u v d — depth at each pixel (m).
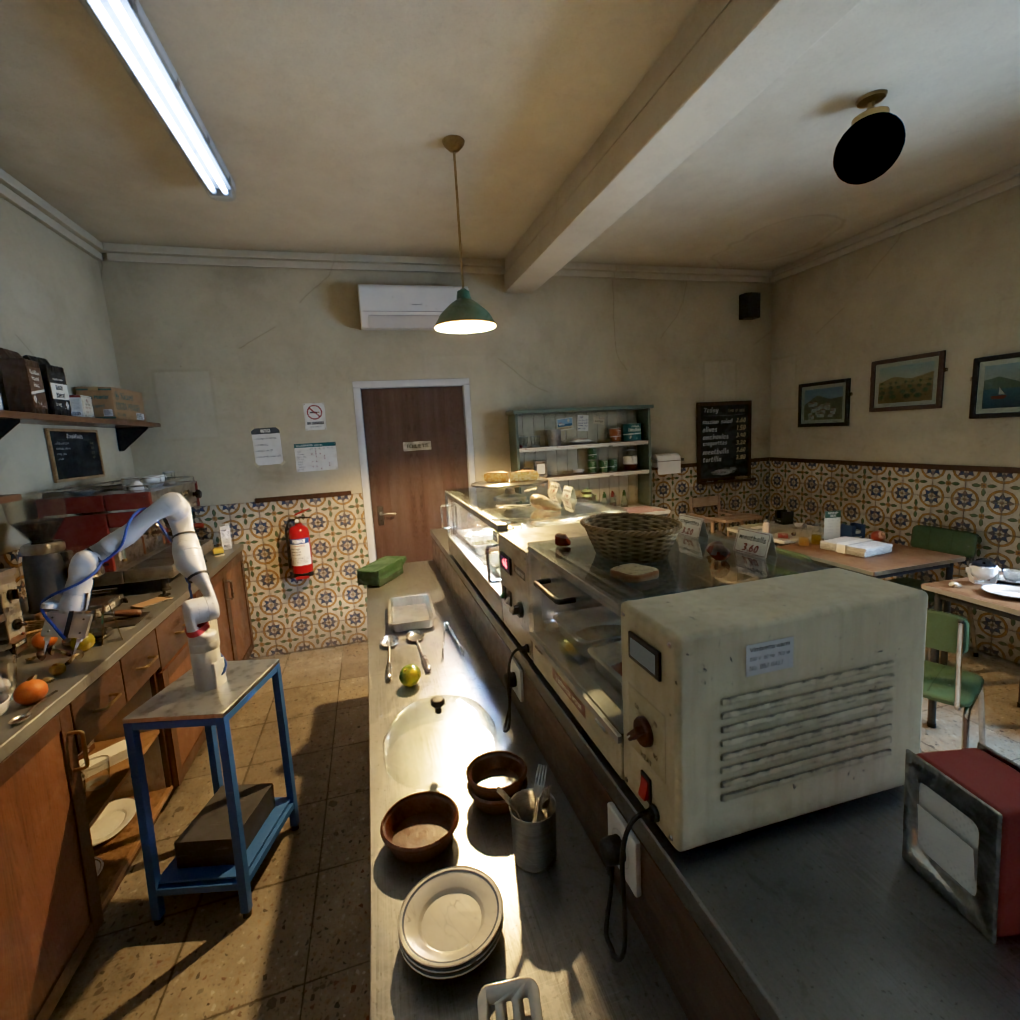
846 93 2.174
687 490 4.756
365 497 3.965
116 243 3.293
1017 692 2.885
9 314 2.444
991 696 2.854
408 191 2.786
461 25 1.690
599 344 4.342
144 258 3.366
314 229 3.219
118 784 1.889
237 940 1.691
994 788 0.534
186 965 1.628
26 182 2.555
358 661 3.730
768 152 2.592
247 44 1.734
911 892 0.572
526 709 1.218
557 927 0.734
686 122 1.880
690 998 0.608
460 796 1.007
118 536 1.812
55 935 1.469
